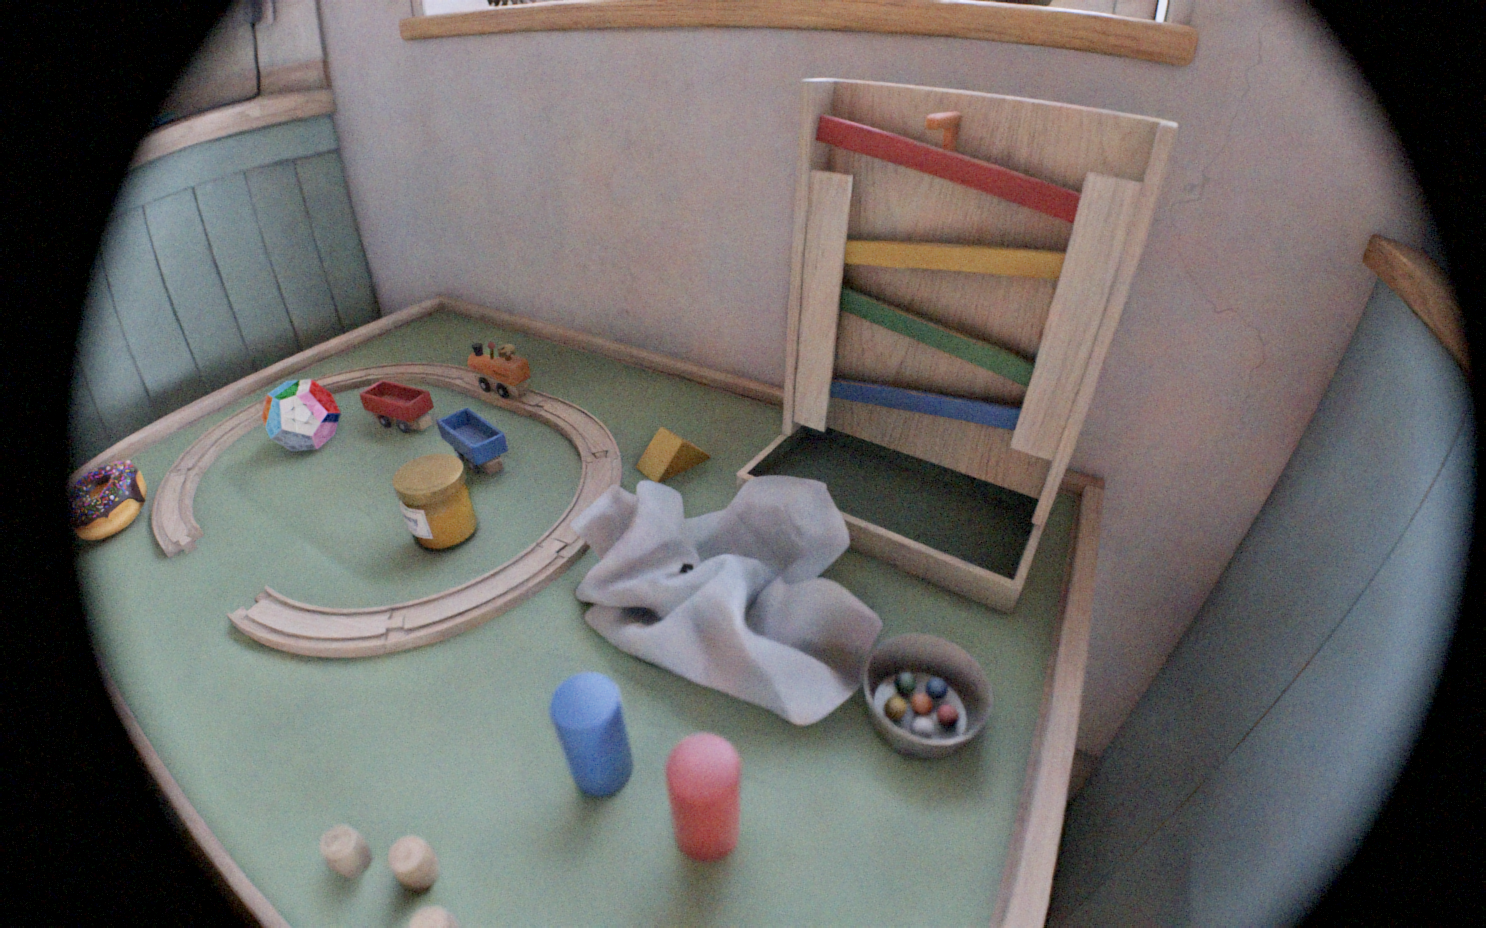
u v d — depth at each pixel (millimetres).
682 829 323
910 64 539
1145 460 619
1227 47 418
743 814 367
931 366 578
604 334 896
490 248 919
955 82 529
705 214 719
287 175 903
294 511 575
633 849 346
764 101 619
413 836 316
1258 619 507
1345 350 475
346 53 854
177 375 838
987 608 513
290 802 346
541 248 869
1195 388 561
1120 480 643
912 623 497
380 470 637
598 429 701
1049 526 603
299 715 398
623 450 684
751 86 617
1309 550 452
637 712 422
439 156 871
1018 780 388
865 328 596
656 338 852
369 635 447
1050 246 473
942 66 527
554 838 348
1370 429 403
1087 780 861
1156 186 382
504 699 424
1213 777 483
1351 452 425
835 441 698
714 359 822
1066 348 469
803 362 609
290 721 393
